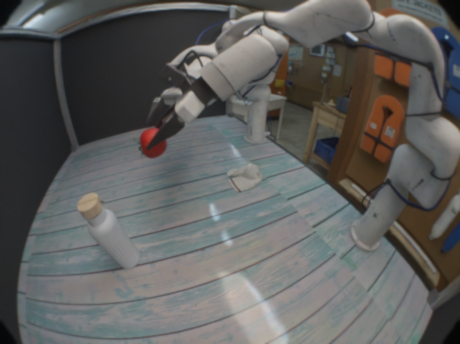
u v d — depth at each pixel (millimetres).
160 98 378
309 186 605
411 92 158
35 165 428
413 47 82
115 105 907
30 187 373
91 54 625
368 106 958
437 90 86
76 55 565
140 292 284
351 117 1167
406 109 651
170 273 335
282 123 3722
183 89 263
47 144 542
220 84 249
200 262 366
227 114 1277
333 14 142
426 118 142
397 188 264
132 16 601
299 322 239
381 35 144
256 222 470
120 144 888
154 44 792
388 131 755
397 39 101
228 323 249
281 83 3227
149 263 349
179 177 634
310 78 4653
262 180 629
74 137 836
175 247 395
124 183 593
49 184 538
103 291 260
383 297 226
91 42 574
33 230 320
